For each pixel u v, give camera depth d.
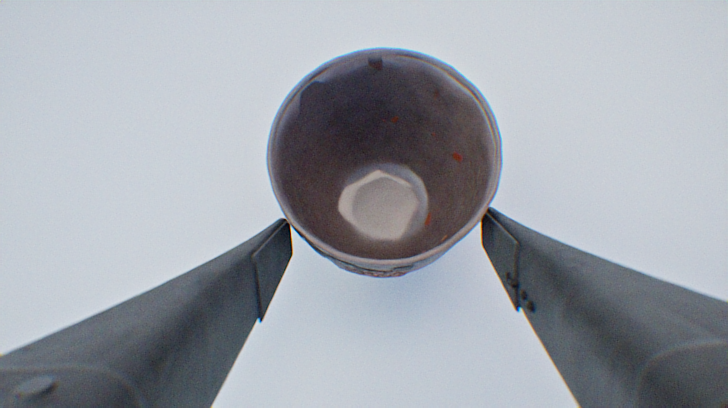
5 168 0.247
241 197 0.238
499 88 0.249
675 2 0.260
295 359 0.216
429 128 0.207
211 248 0.231
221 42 0.263
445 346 0.215
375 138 0.220
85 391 0.070
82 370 0.075
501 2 0.264
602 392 0.083
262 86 0.255
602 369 0.083
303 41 0.262
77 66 0.262
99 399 0.070
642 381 0.071
